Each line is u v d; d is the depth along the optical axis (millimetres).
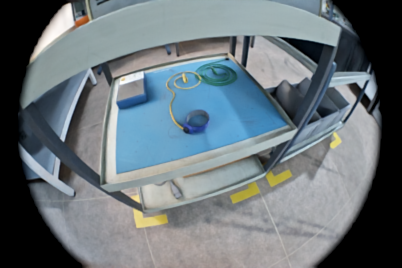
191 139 375
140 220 635
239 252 527
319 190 664
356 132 890
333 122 704
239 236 580
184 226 625
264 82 1288
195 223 634
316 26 142
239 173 615
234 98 463
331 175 705
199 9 110
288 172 765
